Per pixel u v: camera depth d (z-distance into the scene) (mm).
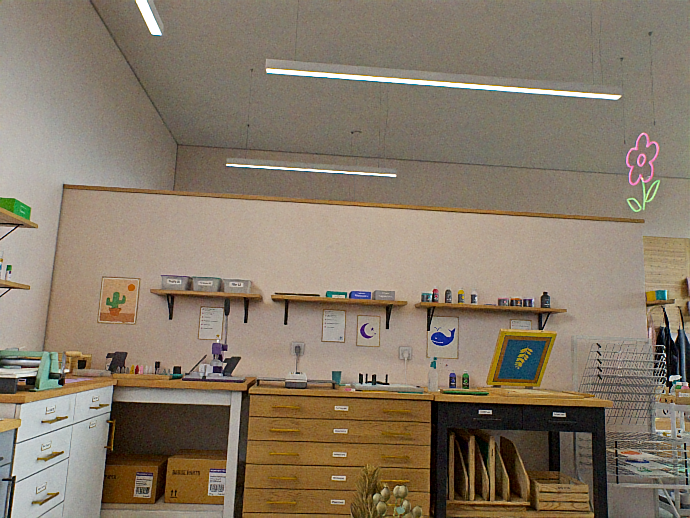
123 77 4907
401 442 3044
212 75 5176
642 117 5689
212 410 3674
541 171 7354
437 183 7215
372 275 3897
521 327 3919
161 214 3846
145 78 5290
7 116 3073
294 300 3731
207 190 6962
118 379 2998
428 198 7174
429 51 4608
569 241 4050
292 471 2977
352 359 3797
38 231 3499
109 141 4649
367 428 3042
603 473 3158
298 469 2981
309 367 3766
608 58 4601
